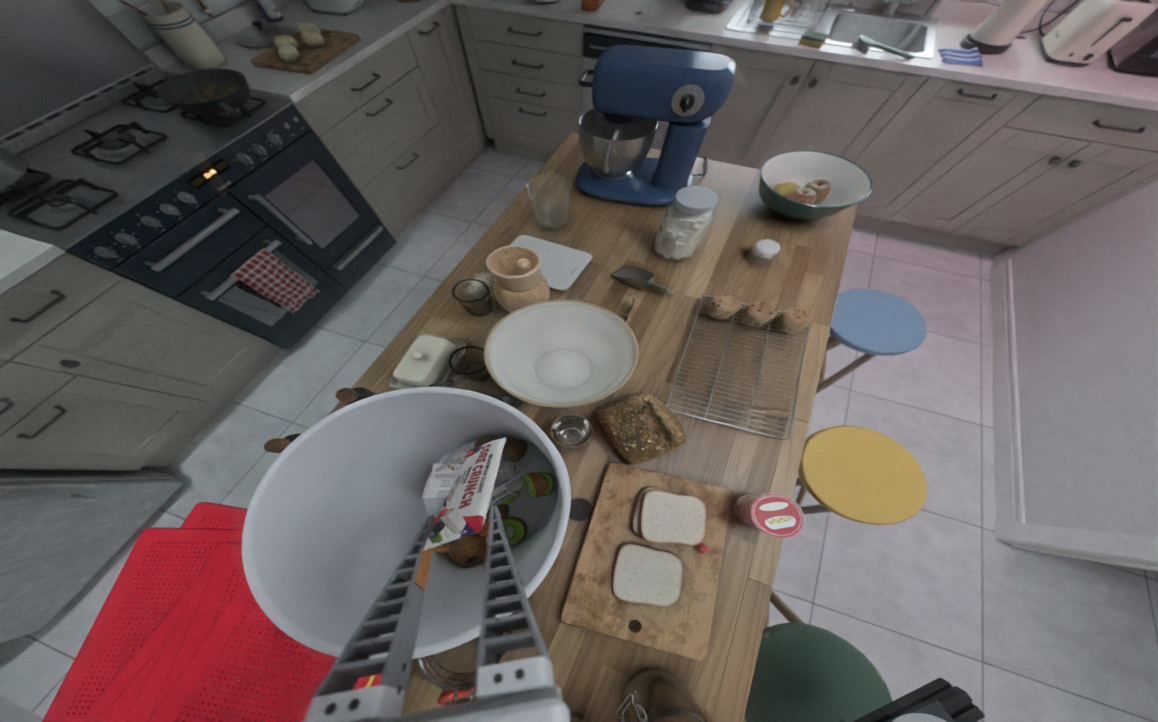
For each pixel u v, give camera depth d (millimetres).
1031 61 1409
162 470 1542
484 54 1876
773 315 784
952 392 1723
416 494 638
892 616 1319
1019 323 1775
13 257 929
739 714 534
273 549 335
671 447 660
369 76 1517
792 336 832
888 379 1753
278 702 485
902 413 1674
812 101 1628
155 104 1271
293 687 493
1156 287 1345
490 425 582
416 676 552
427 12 1602
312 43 1376
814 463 949
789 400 760
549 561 311
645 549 605
